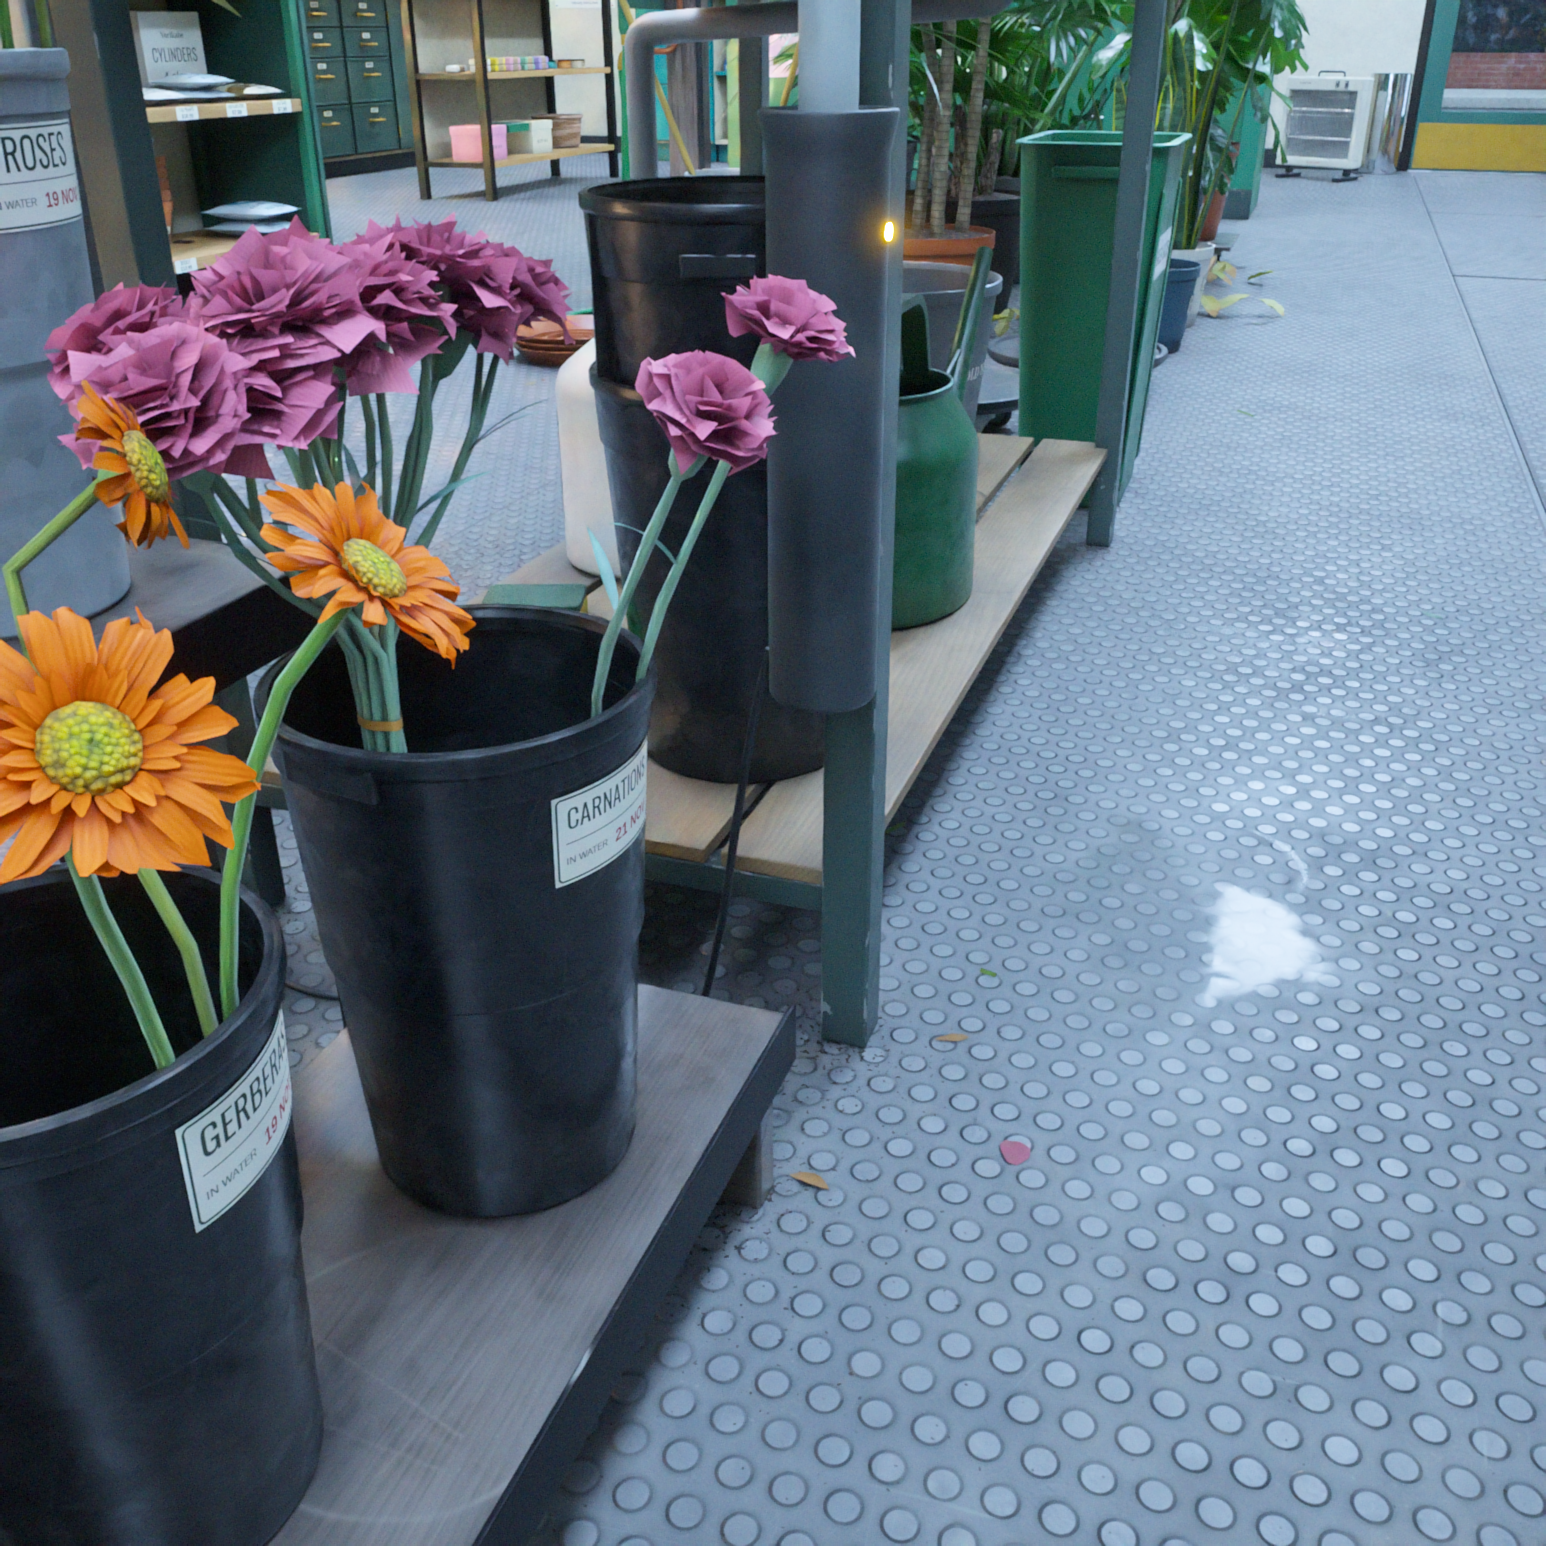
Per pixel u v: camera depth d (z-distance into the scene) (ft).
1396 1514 2.332
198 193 14.581
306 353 1.762
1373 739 4.903
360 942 2.141
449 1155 2.321
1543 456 8.115
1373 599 6.115
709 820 3.470
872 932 3.305
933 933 3.859
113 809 1.018
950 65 9.930
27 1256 1.470
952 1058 3.387
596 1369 2.124
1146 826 4.373
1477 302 12.791
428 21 21.000
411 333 1.999
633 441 3.268
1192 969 3.704
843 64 2.311
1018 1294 2.750
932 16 5.336
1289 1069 3.343
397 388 1.926
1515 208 19.757
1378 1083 3.296
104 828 1.013
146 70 12.953
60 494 2.374
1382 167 24.660
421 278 1.996
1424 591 6.201
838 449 2.527
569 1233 2.363
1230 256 15.584
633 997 2.414
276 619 2.566
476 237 2.128
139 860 1.012
